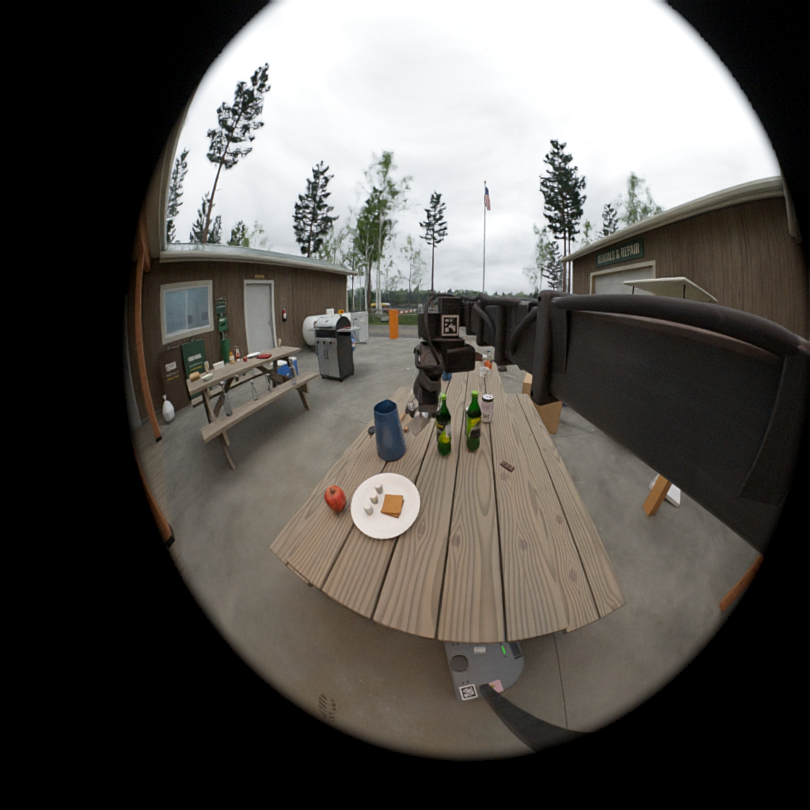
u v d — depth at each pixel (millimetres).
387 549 298
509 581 246
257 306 2784
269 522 476
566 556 440
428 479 549
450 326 307
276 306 3452
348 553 252
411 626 142
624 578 378
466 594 223
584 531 519
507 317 155
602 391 62
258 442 1027
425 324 280
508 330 154
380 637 250
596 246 4284
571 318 80
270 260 2732
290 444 1252
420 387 343
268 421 1391
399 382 3245
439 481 546
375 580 216
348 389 2735
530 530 369
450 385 1323
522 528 379
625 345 51
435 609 185
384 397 2655
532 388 105
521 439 1232
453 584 244
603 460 1385
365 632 245
